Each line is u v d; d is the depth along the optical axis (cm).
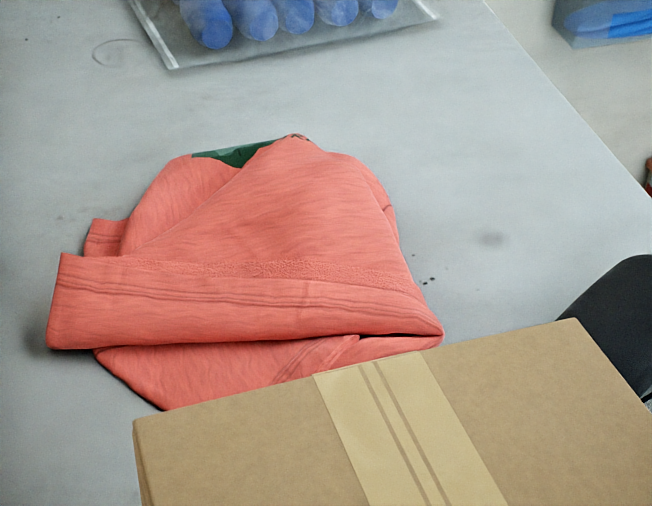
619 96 299.1
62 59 88.3
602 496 37.7
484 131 80.5
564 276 67.1
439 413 40.5
